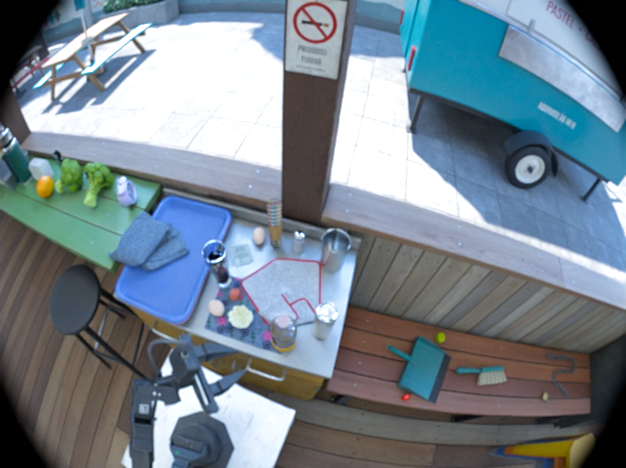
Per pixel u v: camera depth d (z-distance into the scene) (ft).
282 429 2.721
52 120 9.626
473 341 4.469
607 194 10.250
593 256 7.740
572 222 8.506
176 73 11.285
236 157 8.404
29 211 3.178
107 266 2.895
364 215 3.331
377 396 3.965
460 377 4.135
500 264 3.136
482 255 3.182
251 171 3.558
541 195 9.006
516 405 3.829
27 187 3.432
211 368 4.981
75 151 3.671
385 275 4.008
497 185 8.877
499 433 4.802
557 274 3.129
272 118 9.516
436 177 8.668
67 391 4.453
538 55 5.606
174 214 3.468
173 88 10.529
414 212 3.422
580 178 10.345
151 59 12.341
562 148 7.605
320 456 4.630
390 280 4.055
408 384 4.063
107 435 4.200
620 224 9.135
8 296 5.209
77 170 3.273
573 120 6.638
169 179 3.447
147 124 9.172
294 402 5.160
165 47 13.193
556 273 3.137
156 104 9.881
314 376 2.999
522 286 3.378
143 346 5.379
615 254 7.976
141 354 5.269
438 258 3.423
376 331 4.504
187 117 9.396
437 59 7.018
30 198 3.338
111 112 9.662
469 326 4.567
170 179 3.442
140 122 9.241
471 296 3.855
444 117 10.703
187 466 1.927
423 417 5.084
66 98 10.668
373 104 10.520
